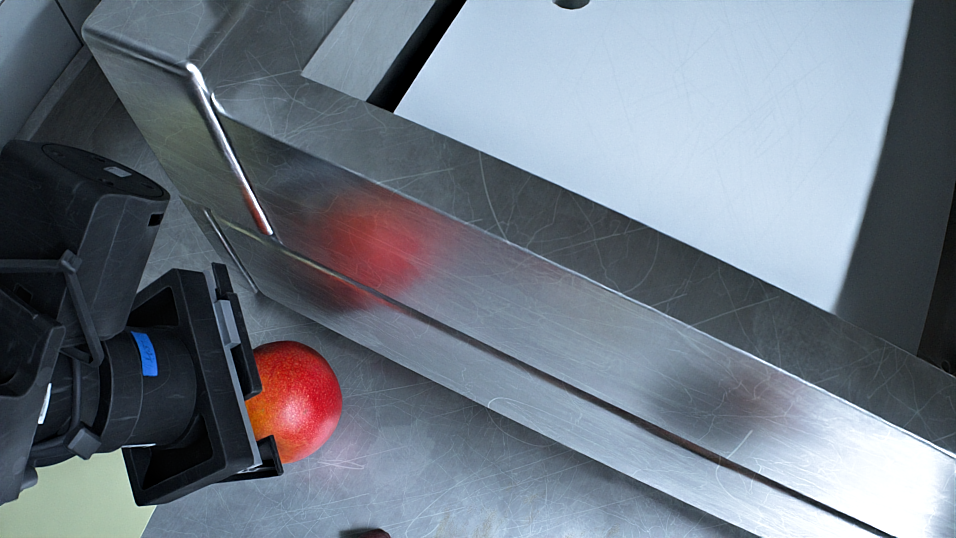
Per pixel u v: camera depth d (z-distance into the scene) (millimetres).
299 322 557
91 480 517
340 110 300
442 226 294
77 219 276
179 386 367
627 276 275
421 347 457
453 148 293
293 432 467
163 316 412
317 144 295
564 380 385
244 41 308
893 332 354
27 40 525
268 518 510
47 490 514
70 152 314
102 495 514
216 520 510
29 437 276
